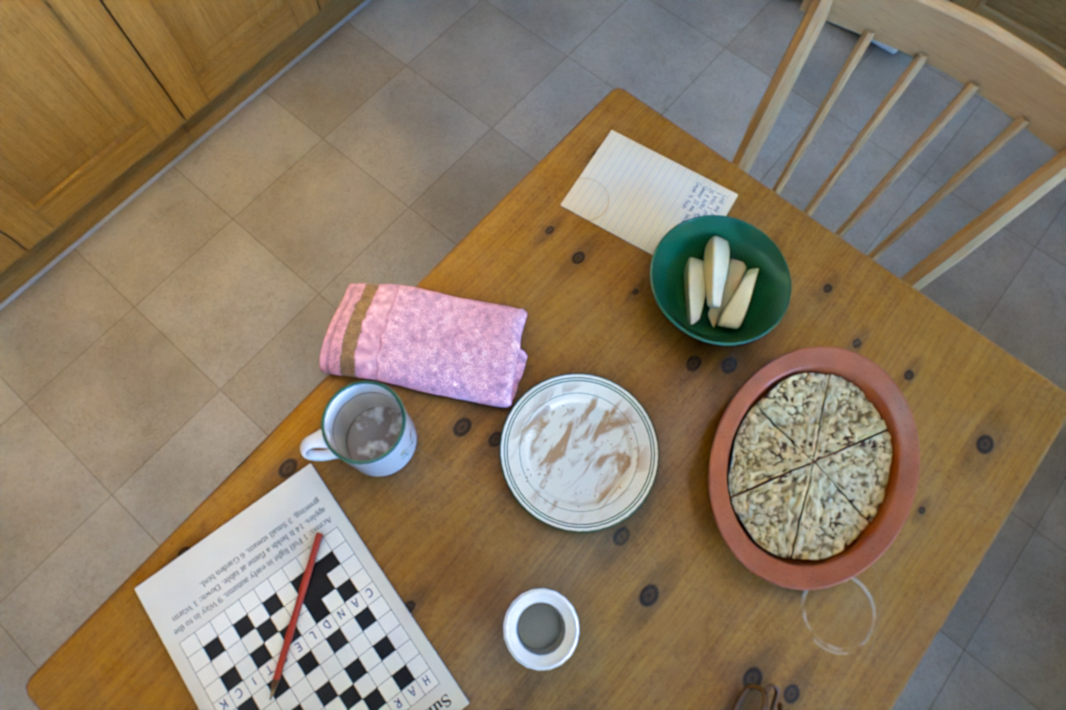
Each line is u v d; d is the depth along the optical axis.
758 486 0.737
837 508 0.698
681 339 0.800
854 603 0.707
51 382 1.552
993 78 0.801
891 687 0.681
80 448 1.503
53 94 1.317
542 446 0.751
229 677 0.675
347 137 1.774
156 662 0.683
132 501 1.466
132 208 1.701
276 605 0.697
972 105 1.824
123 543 1.438
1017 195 0.845
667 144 0.888
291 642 0.686
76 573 1.417
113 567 1.422
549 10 1.918
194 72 1.545
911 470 0.702
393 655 0.683
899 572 0.717
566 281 0.823
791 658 0.689
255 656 0.682
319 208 1.705
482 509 0.735
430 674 0.678
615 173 0.873
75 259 1.654
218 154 1.755
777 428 0.728
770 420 0.729
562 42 1.881
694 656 0.689
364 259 1.659
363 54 1.863
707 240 0.810
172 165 1.741
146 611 0.695
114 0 1.294
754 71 1.855
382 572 0.710
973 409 0.775
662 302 0.767
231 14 1.518
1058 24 1.574
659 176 0.872
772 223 0.852
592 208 0.856
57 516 1.455
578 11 1.918
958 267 1.666
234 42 1.581
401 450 0.688
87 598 1.402
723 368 0.789
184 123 1.690
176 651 0.682
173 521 1.453
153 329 1.596
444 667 0.680
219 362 1.571
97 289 1.628
